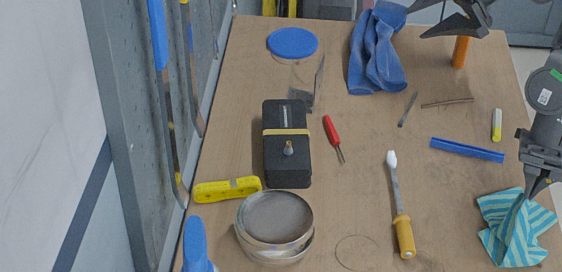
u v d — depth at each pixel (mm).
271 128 1111
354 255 976
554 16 2787
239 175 1090
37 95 466
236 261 965
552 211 1046
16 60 430
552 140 869
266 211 941
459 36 1266
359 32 1324
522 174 1103
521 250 939
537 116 884
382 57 1246
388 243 994
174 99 831
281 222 927
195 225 684
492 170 1109
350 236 1002
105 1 541
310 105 1218
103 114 614
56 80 498
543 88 803
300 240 910
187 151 940
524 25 2835
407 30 1407
